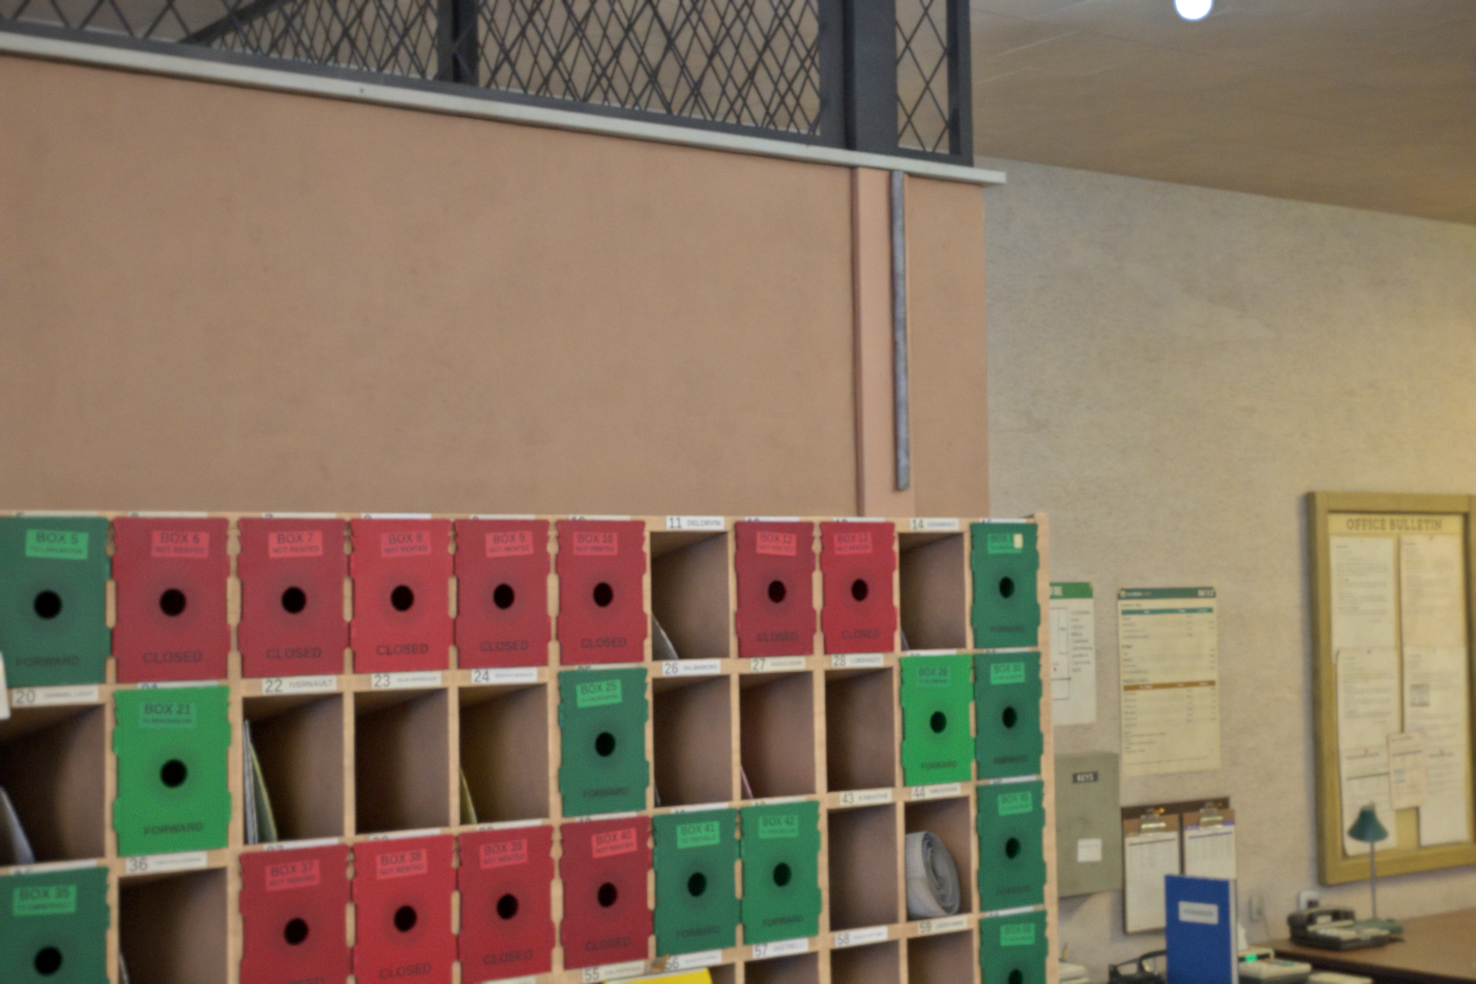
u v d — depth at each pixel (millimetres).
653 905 1955
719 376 2524
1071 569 6211
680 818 1970
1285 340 6817
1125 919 6244
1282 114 5613
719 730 2032
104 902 1651
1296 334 6850
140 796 1672
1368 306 7072
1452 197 6879
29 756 1796
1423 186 6678
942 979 2219
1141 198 6455
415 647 1818
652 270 2474
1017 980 2265
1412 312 7209
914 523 2159
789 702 2105
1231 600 6611
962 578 2203
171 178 2136
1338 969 6298
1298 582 6801
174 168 2138
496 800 1966
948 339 2740
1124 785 6299
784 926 2035
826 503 2610
